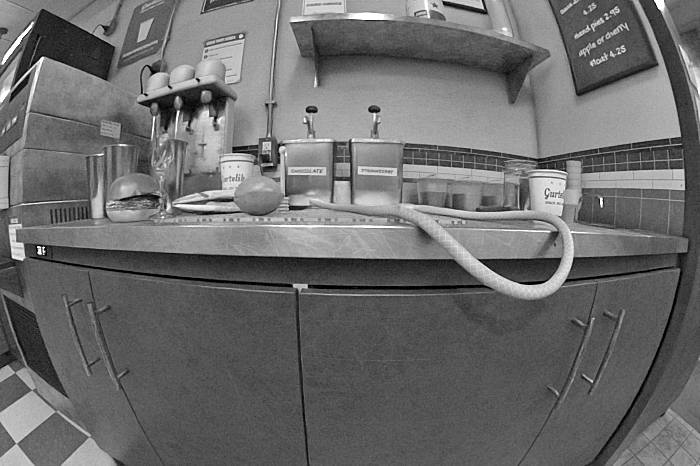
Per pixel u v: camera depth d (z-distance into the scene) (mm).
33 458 260
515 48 636
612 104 423
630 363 273
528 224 333
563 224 234
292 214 389
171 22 883
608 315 251
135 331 318
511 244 251
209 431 341
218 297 295
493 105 884
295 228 265
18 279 381
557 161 768
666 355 229
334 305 286
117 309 315
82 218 579
